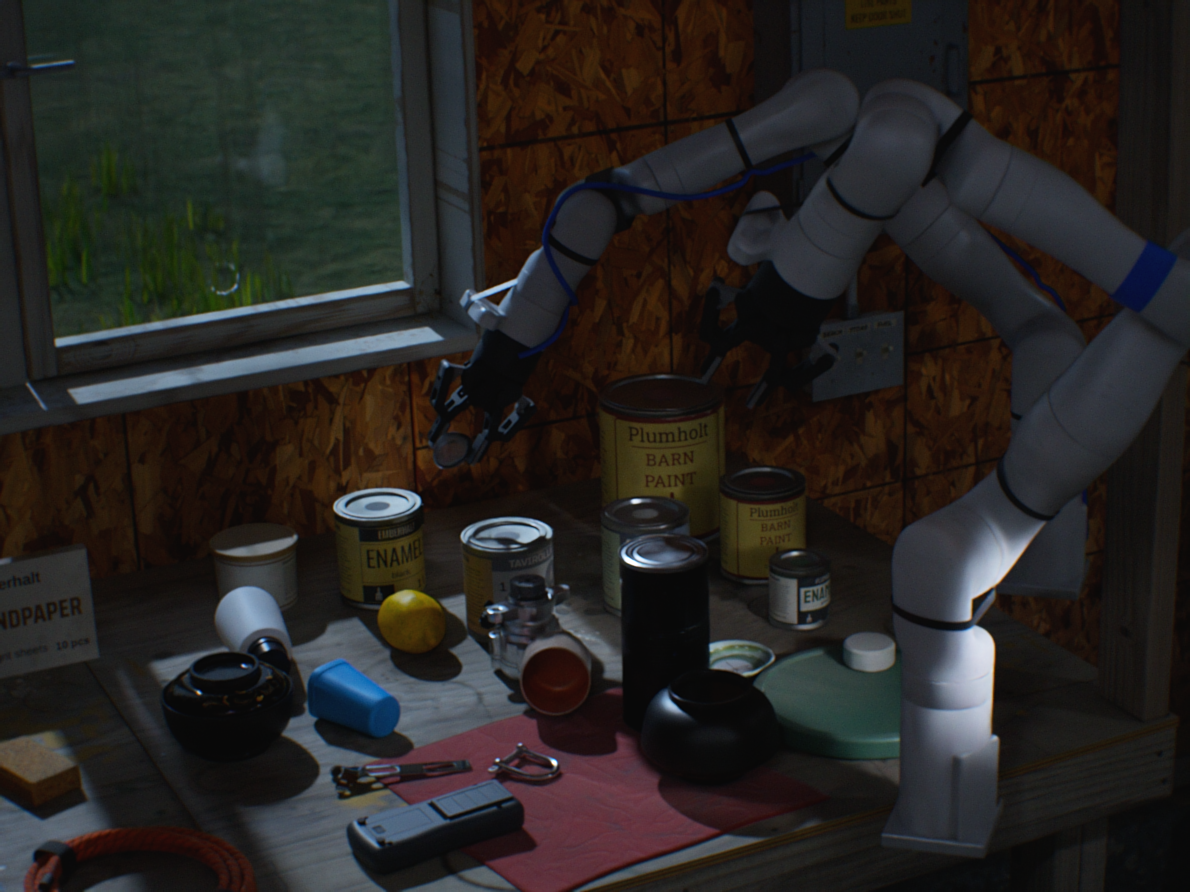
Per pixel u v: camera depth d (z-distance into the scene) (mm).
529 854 2379
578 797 2493
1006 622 2879
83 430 3053
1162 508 2521
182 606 3016
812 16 3230
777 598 2880
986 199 1967
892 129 1937
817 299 2081
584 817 2450
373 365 3200
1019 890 2748
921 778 2339
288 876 2354
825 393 3507
